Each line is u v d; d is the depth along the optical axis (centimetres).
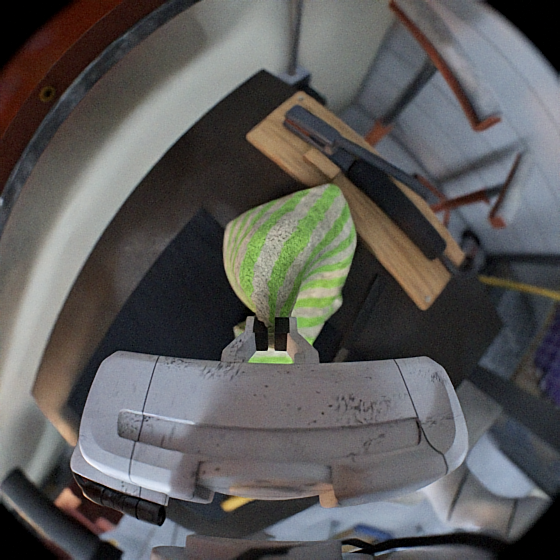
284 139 27.1
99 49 11.2
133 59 18.1
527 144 46.1
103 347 31.3
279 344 16.6
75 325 31.2
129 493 7.4
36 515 19.1
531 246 75.6
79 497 35.5
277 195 29.6
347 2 29.3
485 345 31.3
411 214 24.6
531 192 58.2
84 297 30.8
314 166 26.5
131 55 17.3
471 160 76.9
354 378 12.0
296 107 23.7
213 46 25.1
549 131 34.6
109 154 28.6
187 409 10.4
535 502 14.7
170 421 10.0
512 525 14.2
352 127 108.5
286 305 19.4
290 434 9.9
